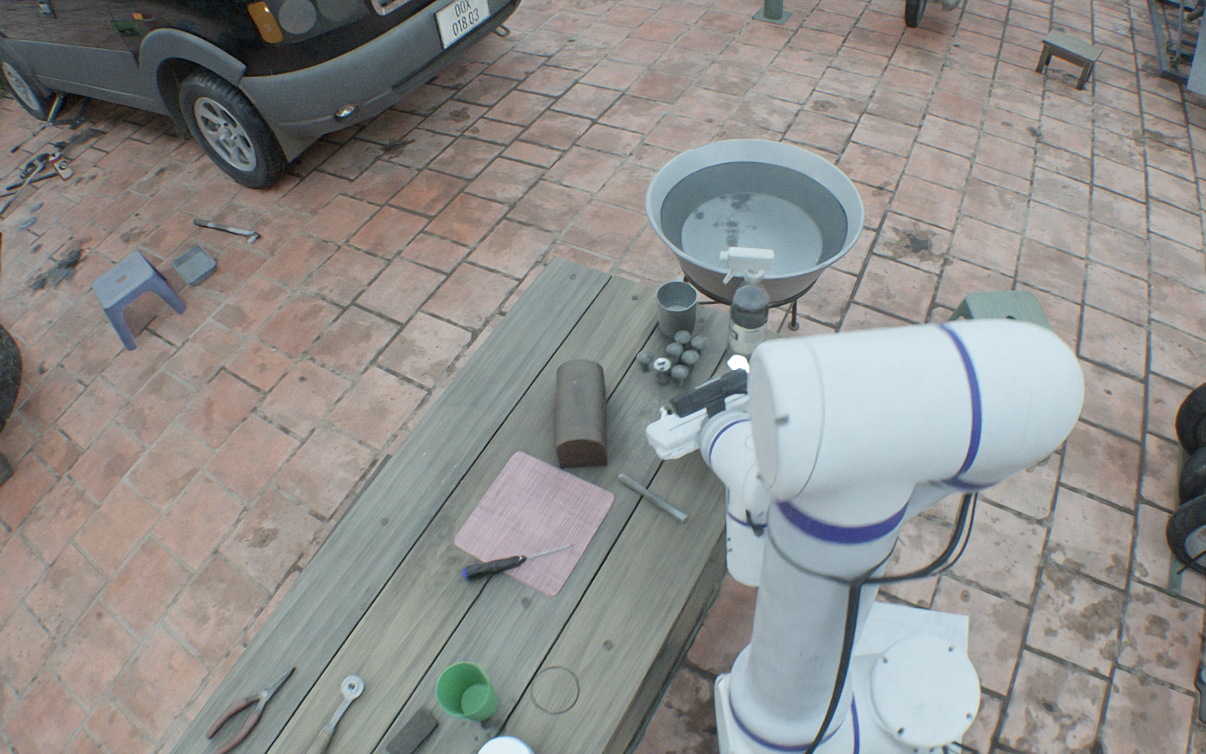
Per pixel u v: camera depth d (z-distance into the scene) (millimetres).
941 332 491
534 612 1088
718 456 1015
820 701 744
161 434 2302
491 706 957
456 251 2715
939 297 2372
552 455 1262
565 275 1532
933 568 604
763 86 3275
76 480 2208
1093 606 1661
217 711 1010
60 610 1899
